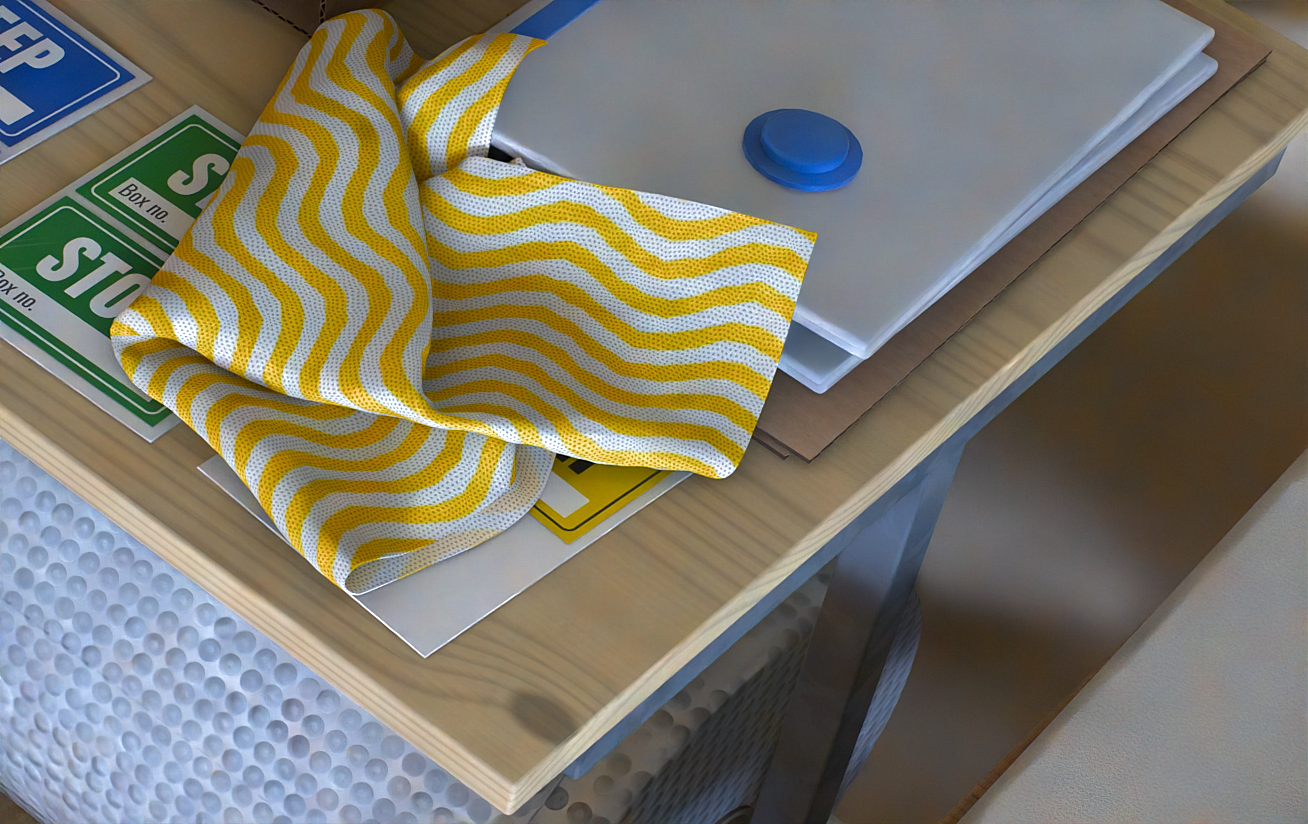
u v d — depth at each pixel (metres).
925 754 1.795
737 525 1.057
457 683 0.996
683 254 1.095
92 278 1.089
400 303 1.060
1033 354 1.141
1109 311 1.201
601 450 1.050
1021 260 1.155
